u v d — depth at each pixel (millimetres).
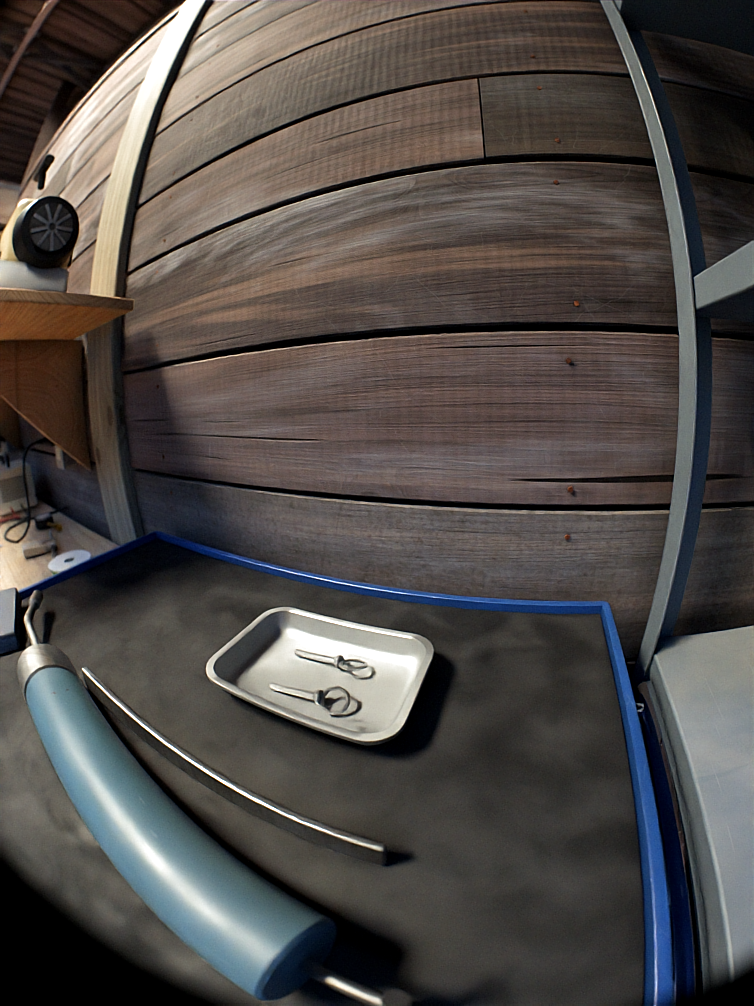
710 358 275
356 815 126
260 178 387
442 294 356
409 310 366
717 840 83
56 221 261
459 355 362
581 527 358
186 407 460
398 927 57
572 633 298
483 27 287
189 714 174
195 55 388
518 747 179
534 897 72
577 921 52
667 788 155
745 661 239
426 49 309
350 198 362
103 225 459
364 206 360
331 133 356
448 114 323
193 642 258
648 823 96
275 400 417
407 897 75
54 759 60
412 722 205
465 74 308
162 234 440
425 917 63
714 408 310
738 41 168
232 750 155
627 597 356
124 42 646
